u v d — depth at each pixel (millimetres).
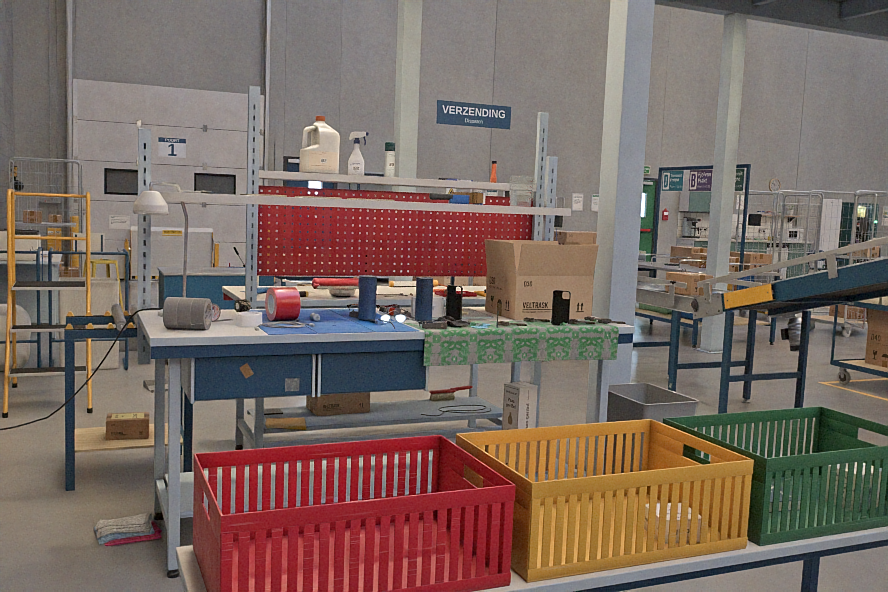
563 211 4074
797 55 18492
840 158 19316
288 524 1593
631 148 4281
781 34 18255
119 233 13380
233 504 3328
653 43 17009
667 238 17674
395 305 3909
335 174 4157
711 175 9546
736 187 9185
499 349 3457
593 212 16897
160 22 13377
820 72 18801
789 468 2081
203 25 13632
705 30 17468
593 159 16761
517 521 1857
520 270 3746
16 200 12861
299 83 14335
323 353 3211
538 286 3796
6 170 11393
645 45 4245
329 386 3233
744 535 2048
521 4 15780
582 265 3862
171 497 3081
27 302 8561
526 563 1820
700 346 8850
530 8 15861
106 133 13146
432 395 4983
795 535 2115
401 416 4604
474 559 1915
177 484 3085
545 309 3824
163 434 3631
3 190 10920
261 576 1584
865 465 2189
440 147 15464
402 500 1680
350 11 14540
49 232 12951
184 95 13532
